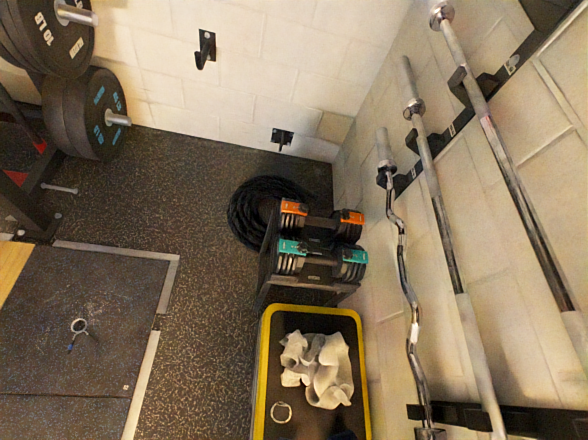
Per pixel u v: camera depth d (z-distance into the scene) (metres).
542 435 0.483
